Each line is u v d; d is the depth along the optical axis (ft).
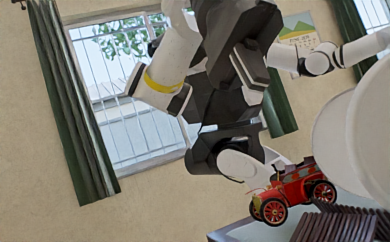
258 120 9.678
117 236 7.899
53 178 7.773
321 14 10.647
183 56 1.827
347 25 10.422
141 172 8.311
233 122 3.246
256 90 1.098
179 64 1.861
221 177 8.817
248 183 3.237
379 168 0.927
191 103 3.461
